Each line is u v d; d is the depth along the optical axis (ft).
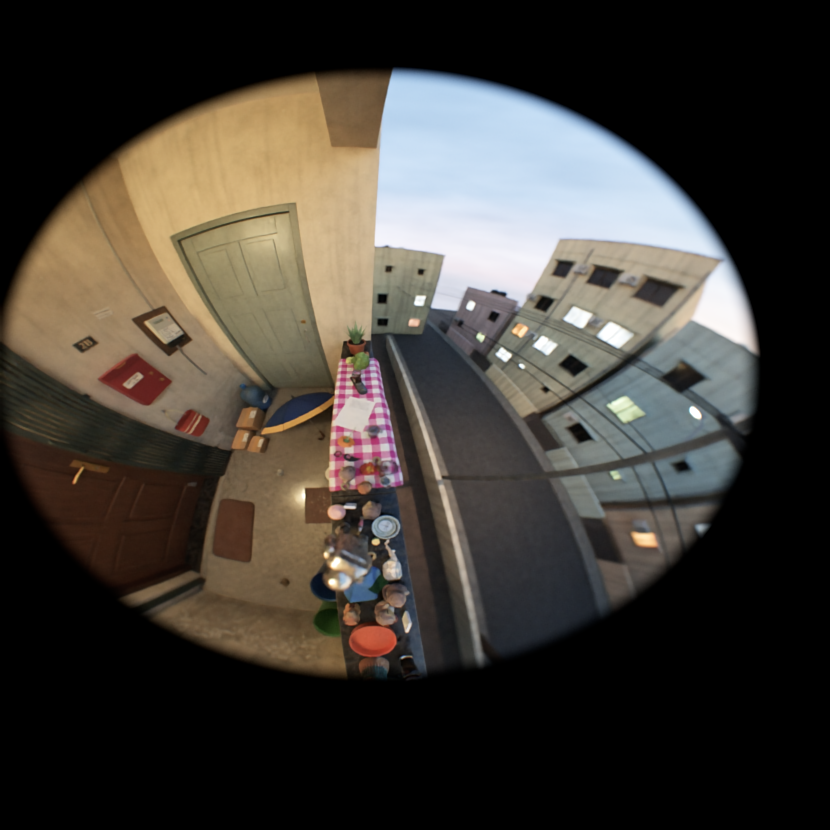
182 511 1.502
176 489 1.713
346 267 2.532
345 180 1.074
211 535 1.458
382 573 0.627
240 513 2.200
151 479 1.276
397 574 0.592
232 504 2.336
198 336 2.927
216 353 3.653
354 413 2.339
